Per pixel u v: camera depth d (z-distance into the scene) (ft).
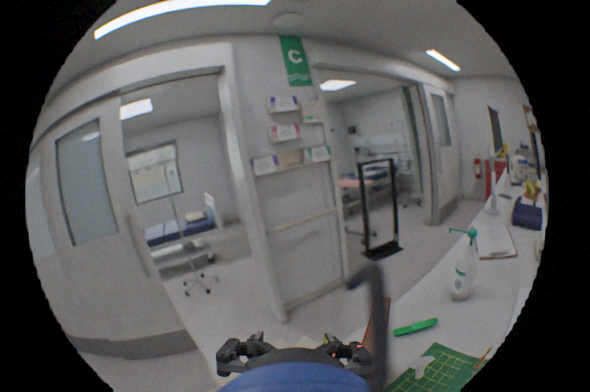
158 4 2.356
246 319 6.613
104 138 3.753
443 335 1.158
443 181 9.798
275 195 6.172
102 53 2.956
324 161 6.743
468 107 10.225
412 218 11.850
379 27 5.223
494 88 7.460
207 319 6.716
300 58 6.006
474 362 0.639
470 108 10.103
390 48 7.081
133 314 4.334
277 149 6.051
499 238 1.958
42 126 2.234
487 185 9.148
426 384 0.766
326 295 7.251
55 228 3.110
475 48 4.563
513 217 2.016
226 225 17.471
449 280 1.775
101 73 3.184
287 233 6.461
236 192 16.444
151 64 3.826
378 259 8.710
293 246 6.598
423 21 4.114
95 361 3.005
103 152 3.784
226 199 17.554
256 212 5.456
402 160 13.386
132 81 3.695
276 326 6.120
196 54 4.283
